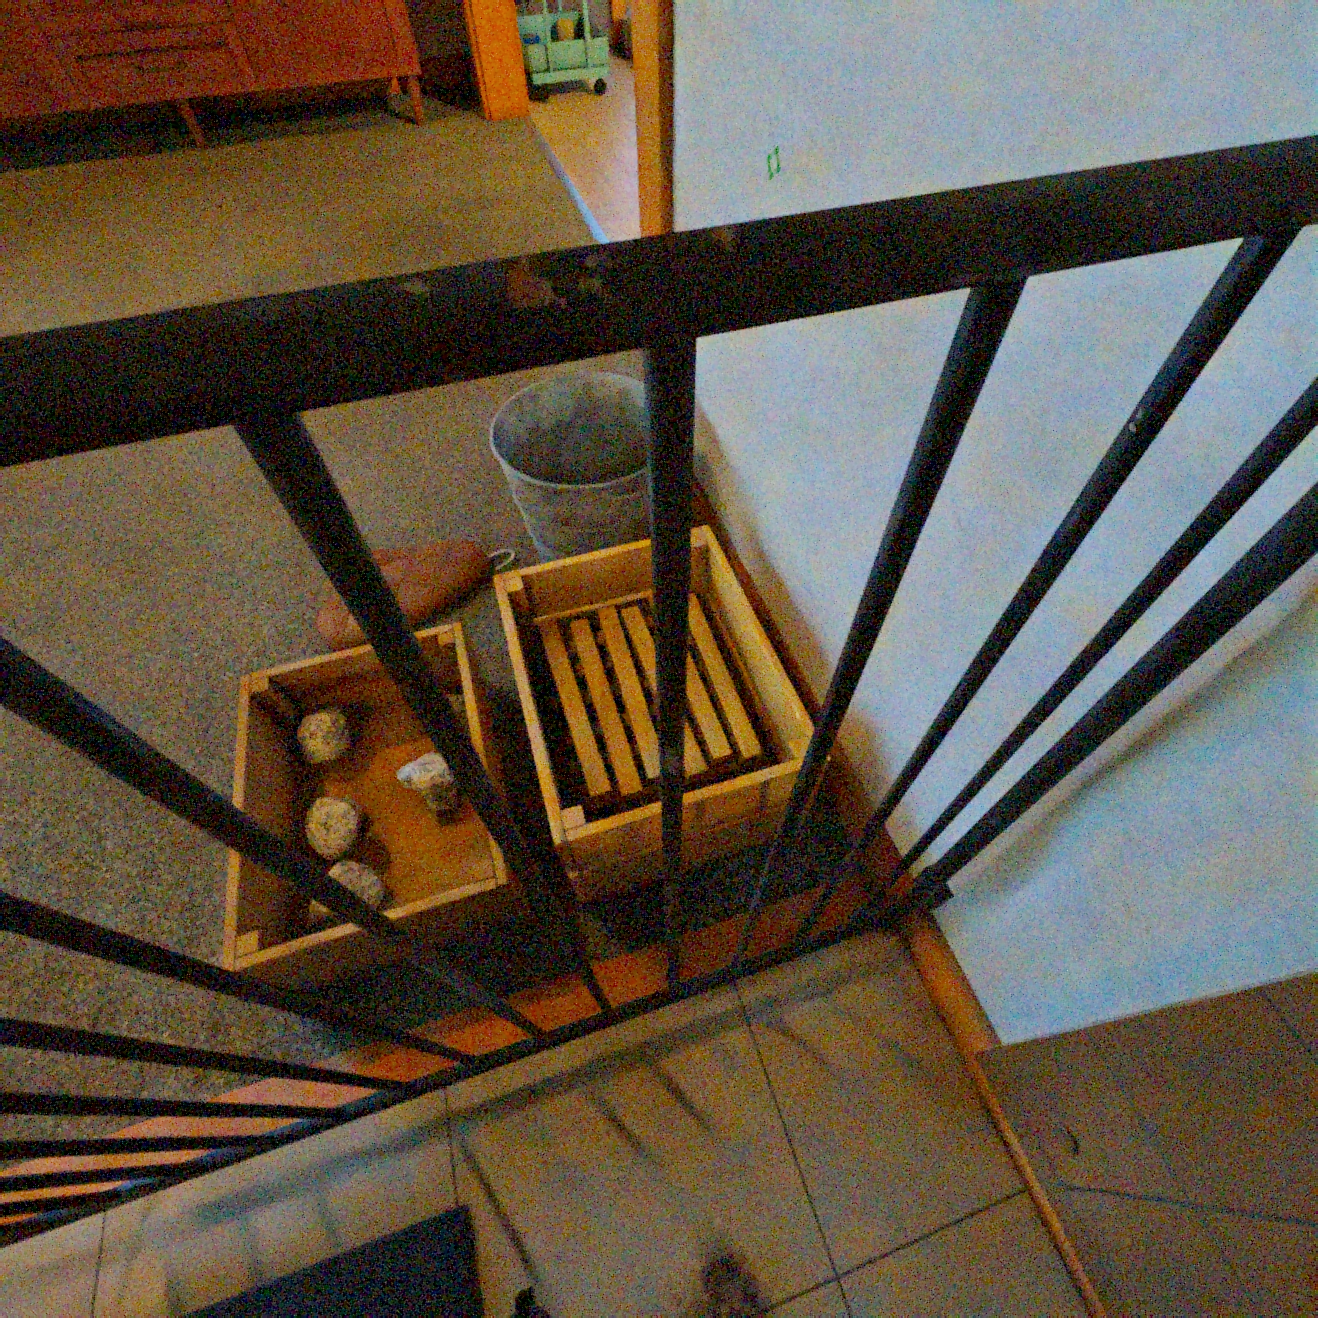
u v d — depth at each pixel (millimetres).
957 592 481
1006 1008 564
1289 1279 310
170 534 1104
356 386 89
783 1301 545
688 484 127
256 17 1951
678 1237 569
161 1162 604
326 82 2100
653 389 109
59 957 718
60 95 1944
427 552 1033
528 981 699
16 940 729
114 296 1591
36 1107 297
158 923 738
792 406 658
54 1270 560
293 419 95
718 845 726
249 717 747
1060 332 342
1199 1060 329
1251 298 133
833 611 690
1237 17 238
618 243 91
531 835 793
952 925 618
